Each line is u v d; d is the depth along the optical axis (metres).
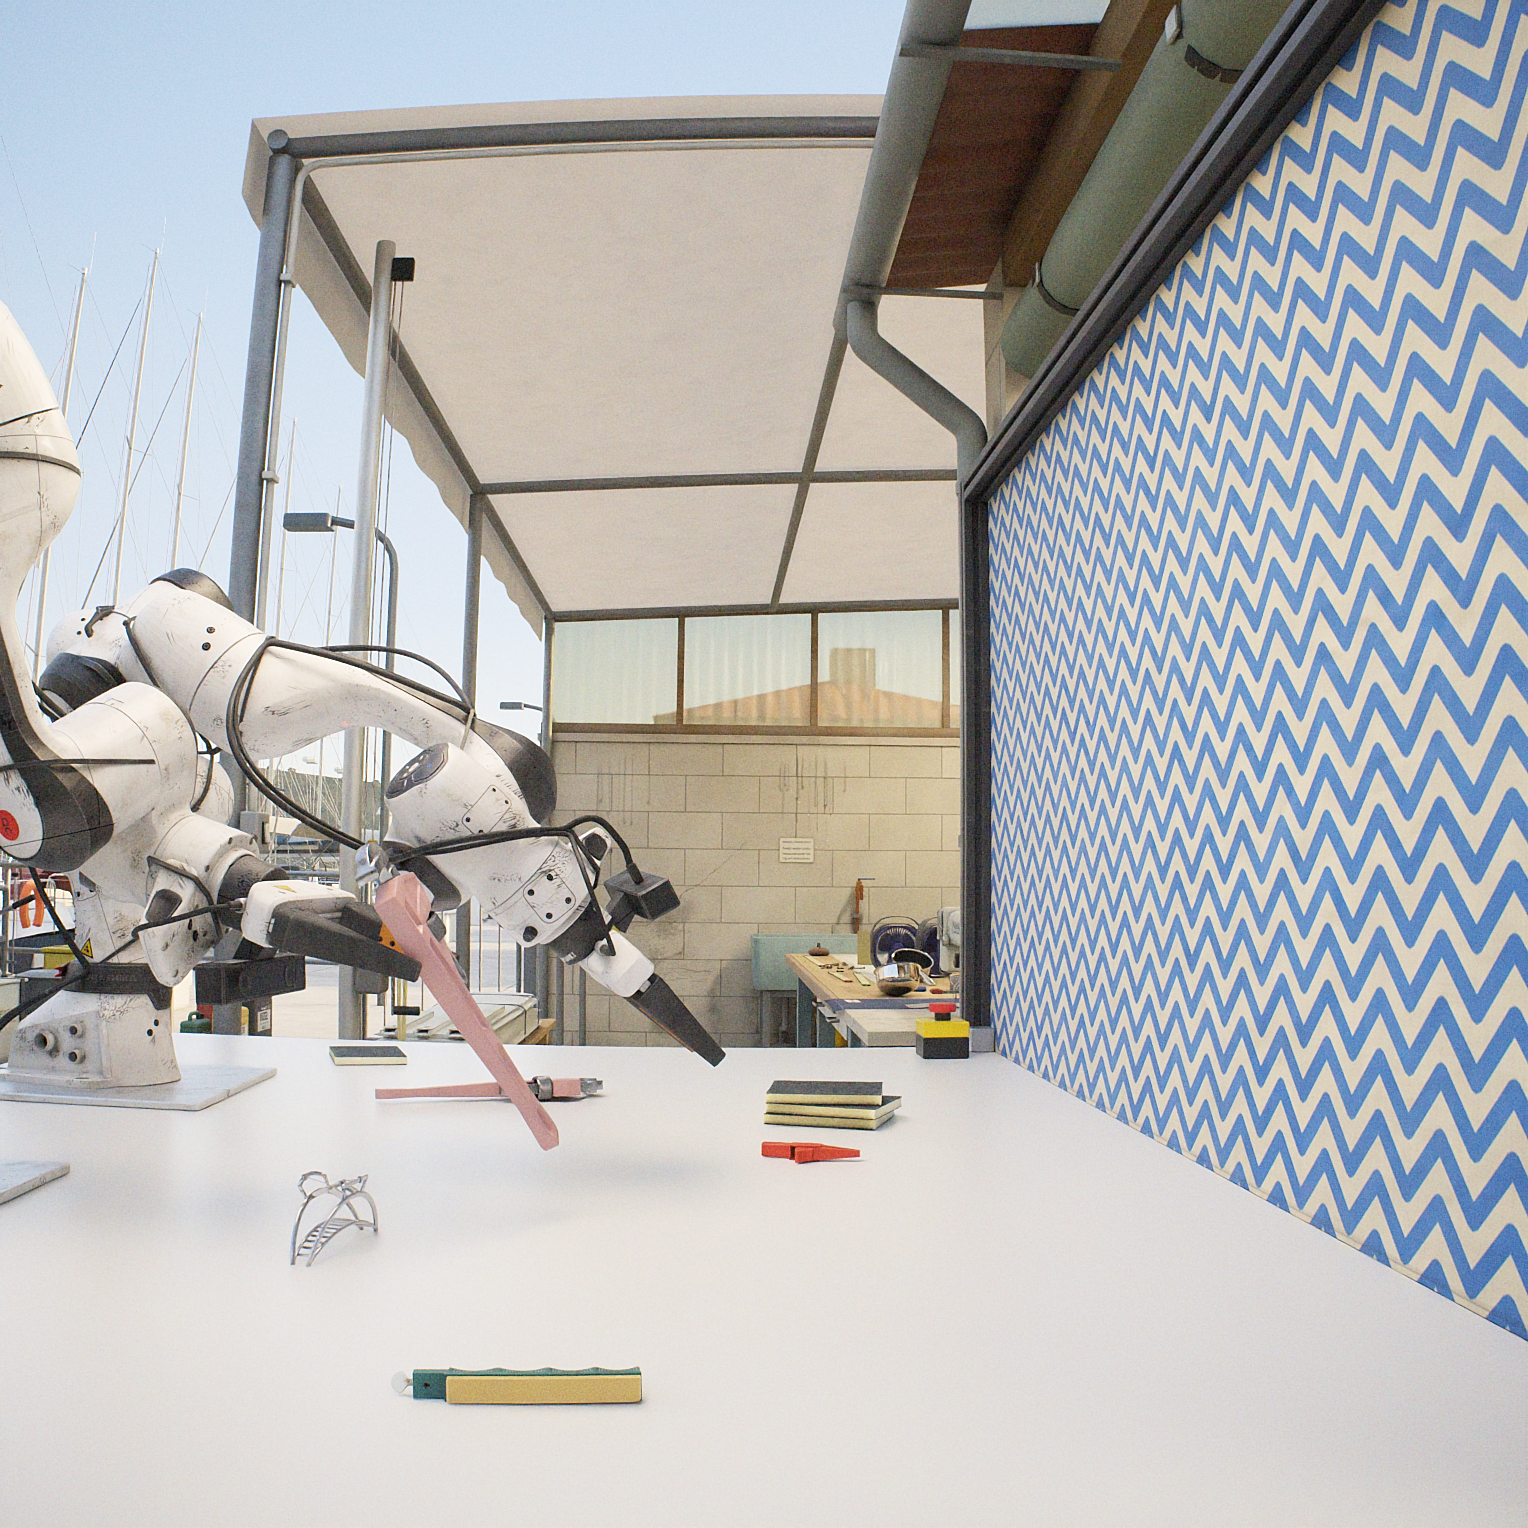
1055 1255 0.940
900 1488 0.561
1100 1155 1.294
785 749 8.769
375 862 0.981
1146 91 1.741
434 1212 1.043
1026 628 1.974
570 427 5.122
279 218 2.916
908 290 2.728
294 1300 0.799
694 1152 1.319
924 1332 0.776
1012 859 2.039
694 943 8.619
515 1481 0.560
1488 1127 0.767
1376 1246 0.894
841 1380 0.697
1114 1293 0.845
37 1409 0.597
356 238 3.495
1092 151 2.191
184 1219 0.973
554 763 8.680
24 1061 1.511
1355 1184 0.931
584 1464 0.582
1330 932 0.995
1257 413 1.140
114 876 1.036
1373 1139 0.910
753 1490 0.559
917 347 4.477
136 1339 0.707
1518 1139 0.735
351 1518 0.515
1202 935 1.261
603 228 3.509
